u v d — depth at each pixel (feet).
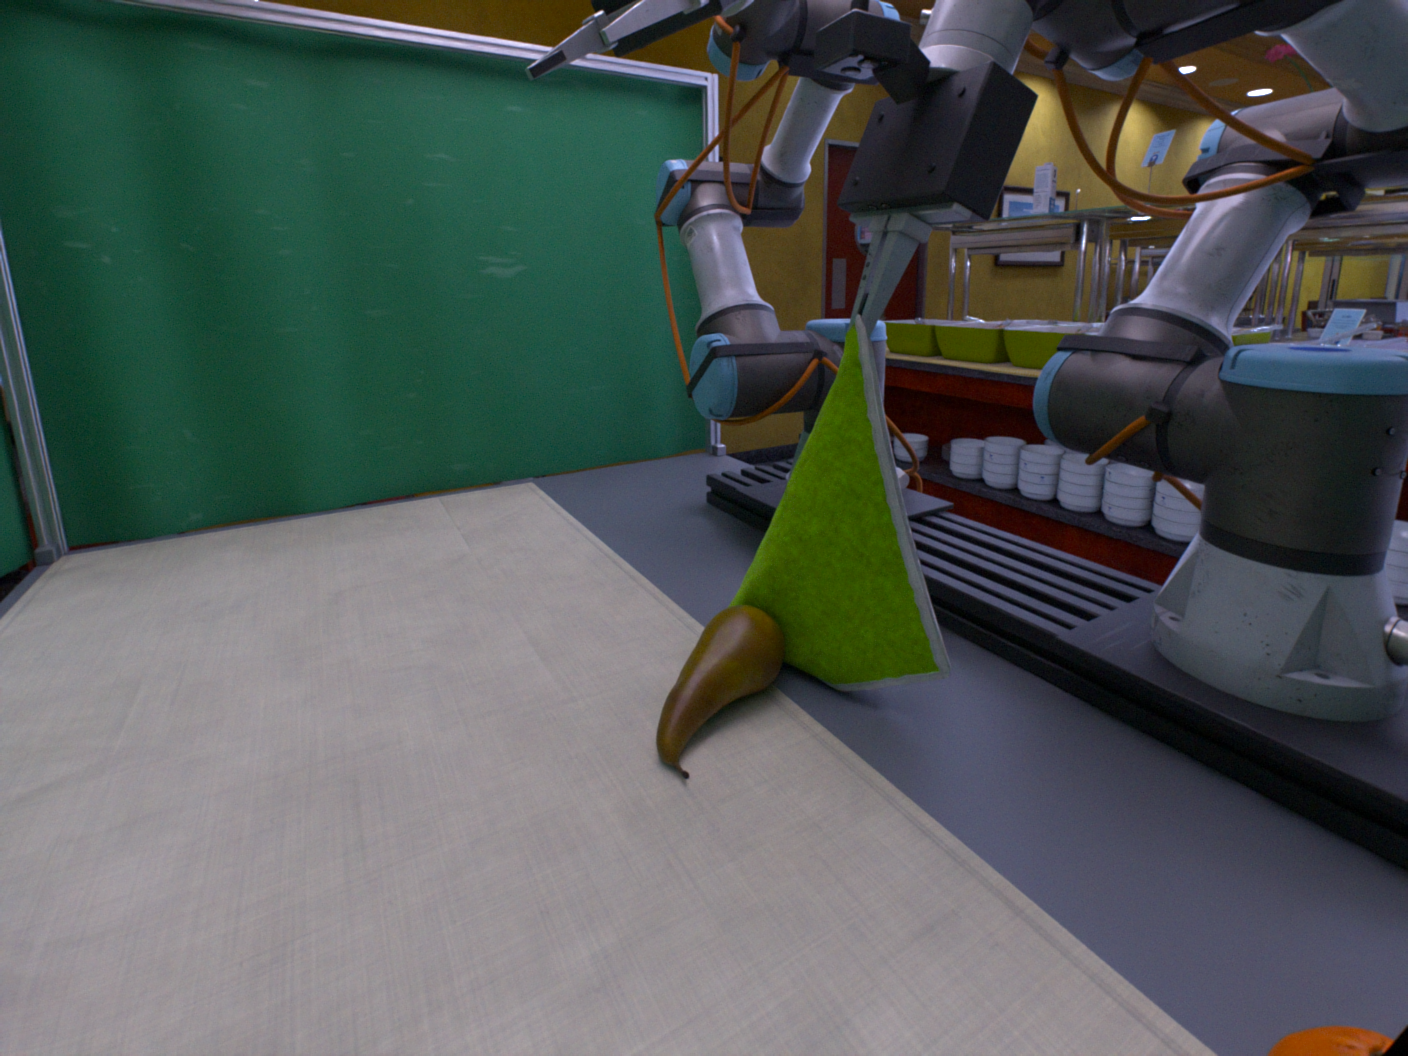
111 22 2.386
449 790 1.287
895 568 1.467
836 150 14.470
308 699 1.580
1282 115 1.622
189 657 1.767
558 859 1.128
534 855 1.136
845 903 1.039
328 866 1.117
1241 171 1.638
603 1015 0.882
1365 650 1.212
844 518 1.498
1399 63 1.259
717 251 2.410
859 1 1.307
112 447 2.551
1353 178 1.532
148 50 2.442
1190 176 1.786
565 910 1.034
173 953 0.970
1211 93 20.193
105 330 2.484
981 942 0.972
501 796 1.271
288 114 2.692
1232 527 1.333
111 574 2.298
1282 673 1.248
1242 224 1.607
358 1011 0.890
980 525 2.302
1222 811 1.209
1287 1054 0.705
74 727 1.484
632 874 1.097
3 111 2.268
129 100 2.446
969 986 0.911
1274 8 1.191
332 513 2.920
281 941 0.988
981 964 0.941
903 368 8.287
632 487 3.248
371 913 1.032
